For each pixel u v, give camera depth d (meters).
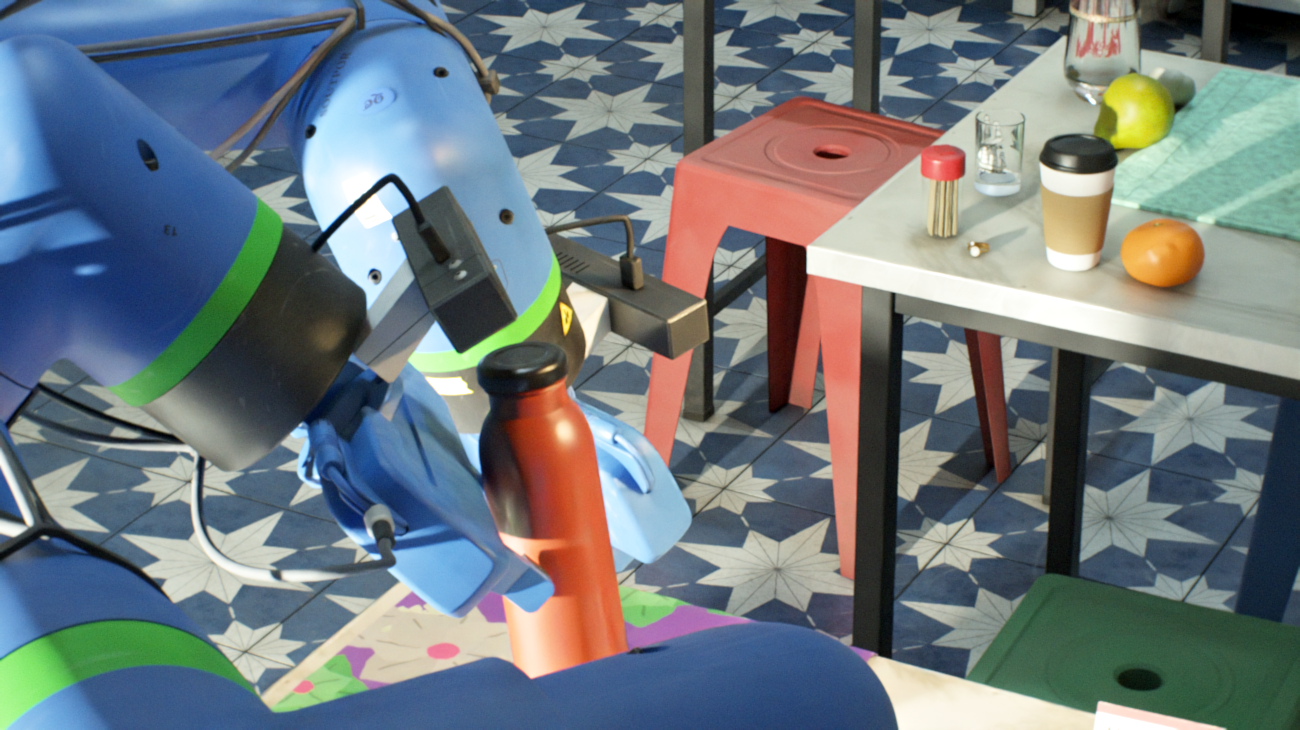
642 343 1.661
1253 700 2.494
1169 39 5.237
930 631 3.464
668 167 4.715
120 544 3.650
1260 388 2.499
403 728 0.907
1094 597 2.649
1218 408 3.966
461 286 1.253
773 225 3.495
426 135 1.496
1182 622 2.607
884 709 0.966
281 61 1.584
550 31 5.276
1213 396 3.998
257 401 1.263
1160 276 2.511
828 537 3.663
